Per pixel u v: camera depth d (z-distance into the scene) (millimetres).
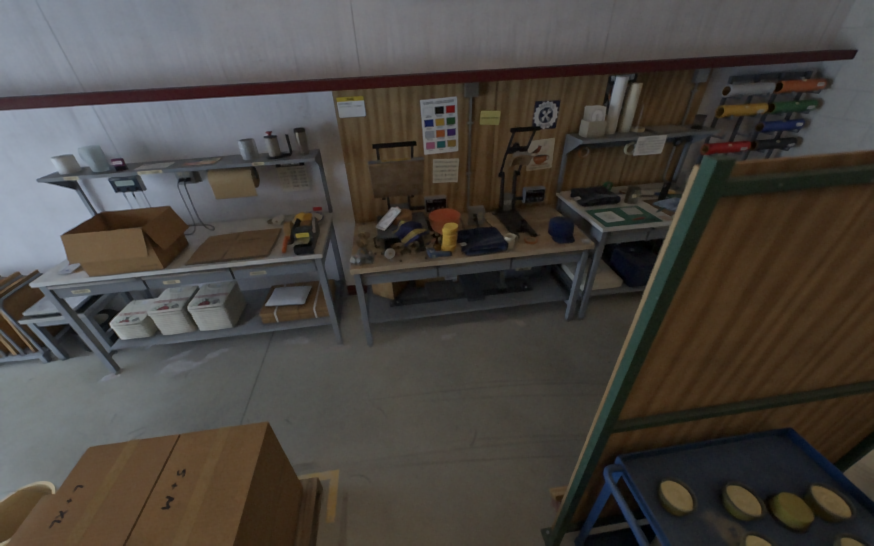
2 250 2742
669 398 1059
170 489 1236
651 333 826
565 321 2940
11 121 2286
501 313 3062
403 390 2418
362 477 1938
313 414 2288
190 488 1236
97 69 2196
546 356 2623
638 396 1029
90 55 2153
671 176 3153
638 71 2453
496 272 3260
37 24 2043
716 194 629
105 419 2323
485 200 3035
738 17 2527
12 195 2532
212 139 2506
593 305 3101
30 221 2649
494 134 2728
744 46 2644
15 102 2074
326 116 2523
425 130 2641
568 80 2581
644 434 1166
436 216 2758
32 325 2583
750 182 631
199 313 2637
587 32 2450
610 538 1525
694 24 2514
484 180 2930
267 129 2518
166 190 2658
